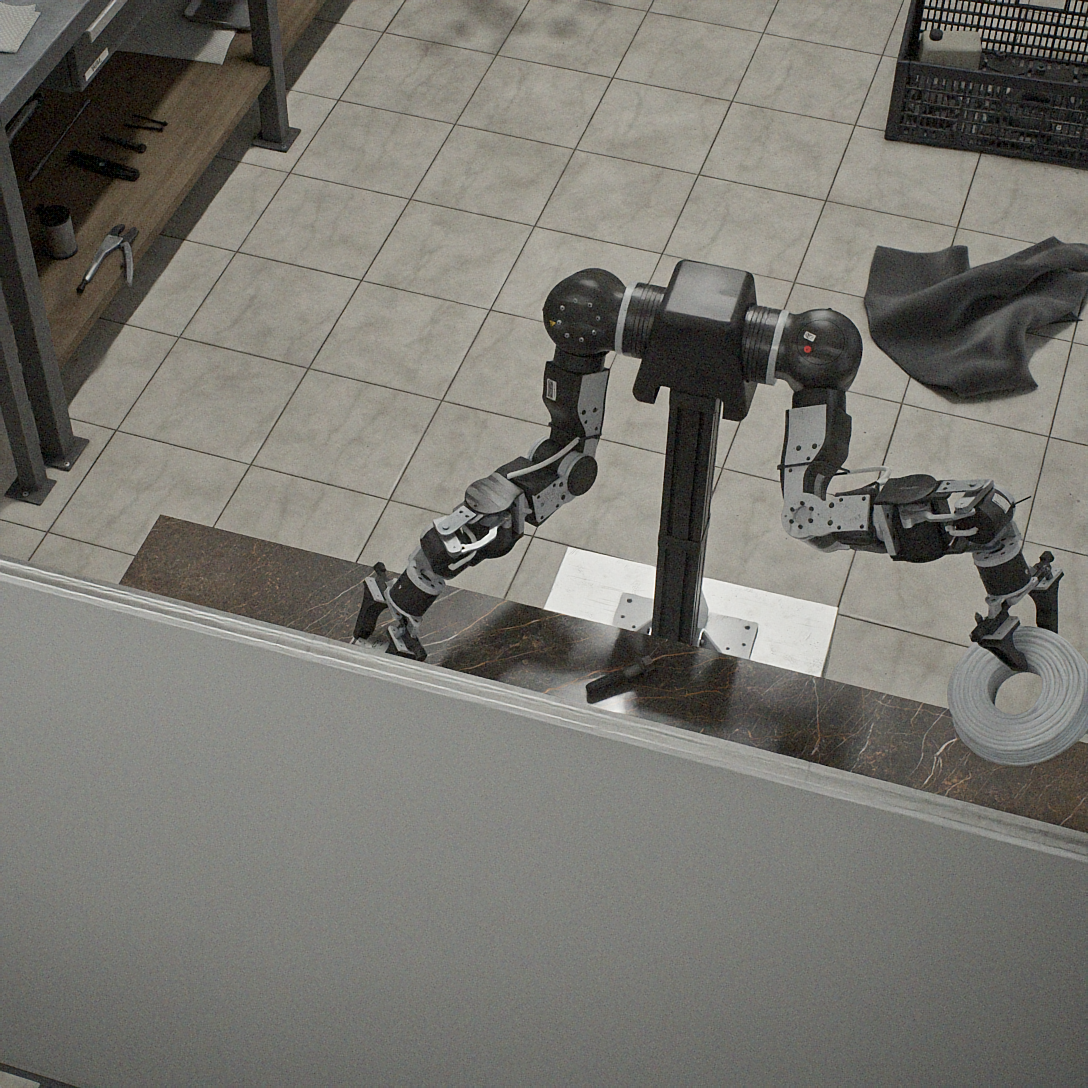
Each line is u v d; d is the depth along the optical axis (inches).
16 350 151.85
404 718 63.41
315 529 157.98
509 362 170.41
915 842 59.41
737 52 199.78
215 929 77.43
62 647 66.89
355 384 168.89
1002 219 181.94
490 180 186.88
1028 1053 65.33
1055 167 186.80
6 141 142.23
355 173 187.86
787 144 189.80
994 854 58.60
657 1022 71.61
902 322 170.65
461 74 198.03
